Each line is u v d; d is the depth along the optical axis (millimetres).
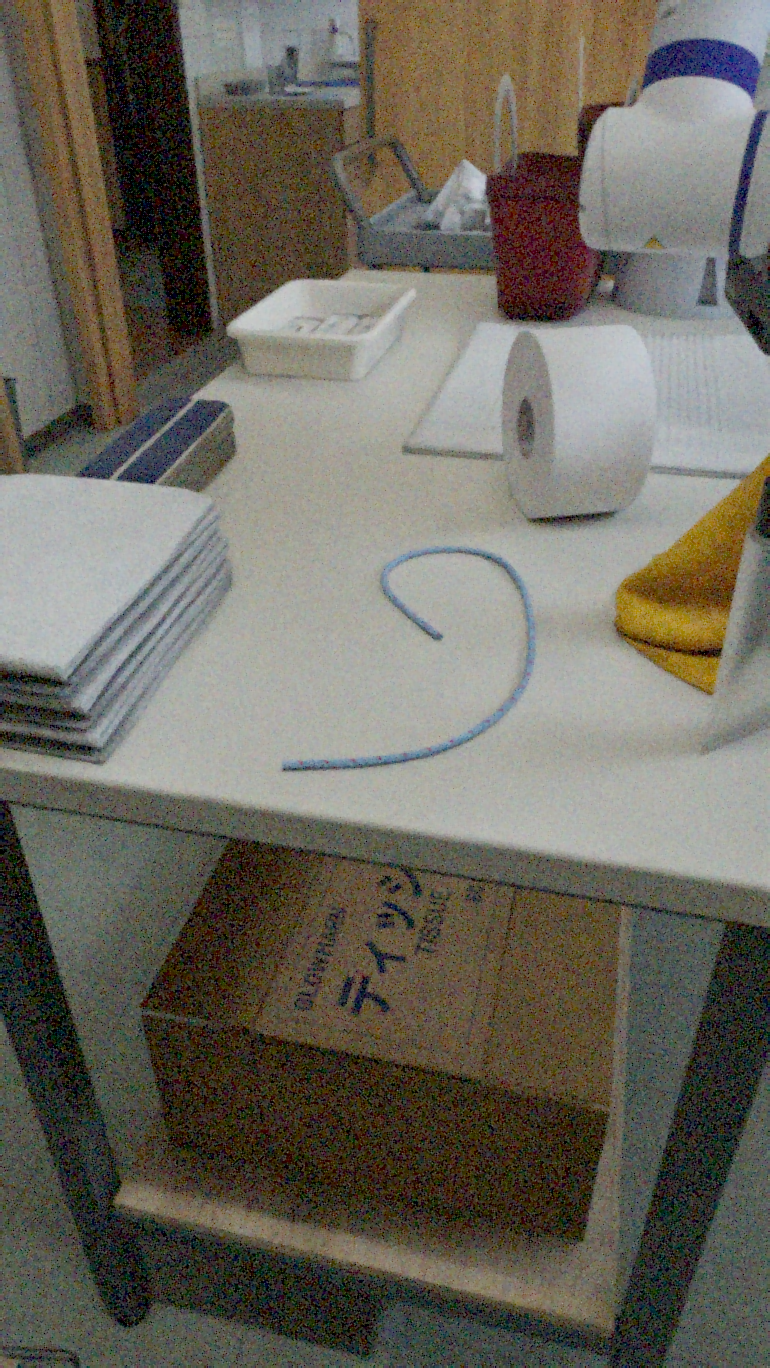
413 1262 852
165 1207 893
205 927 894
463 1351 1009
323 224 3990
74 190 2881
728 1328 1025
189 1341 1019
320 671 599
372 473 858
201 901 920
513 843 474
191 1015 816
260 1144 897
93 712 514
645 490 822
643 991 1374
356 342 1035
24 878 691
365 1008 819
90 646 515
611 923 894
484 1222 880
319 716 560
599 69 2388
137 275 5198
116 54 5451
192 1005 824
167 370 3807
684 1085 644
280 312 1201
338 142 3811
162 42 3629
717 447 882
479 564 714
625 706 566
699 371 1071
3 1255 1091
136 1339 1021
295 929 891
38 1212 1129
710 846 470
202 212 4021
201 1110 888
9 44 2724
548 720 555
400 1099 805
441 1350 1010
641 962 1416
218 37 3960
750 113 726
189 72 3765
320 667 603
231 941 880
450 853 484
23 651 494
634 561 716
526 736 543
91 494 650
